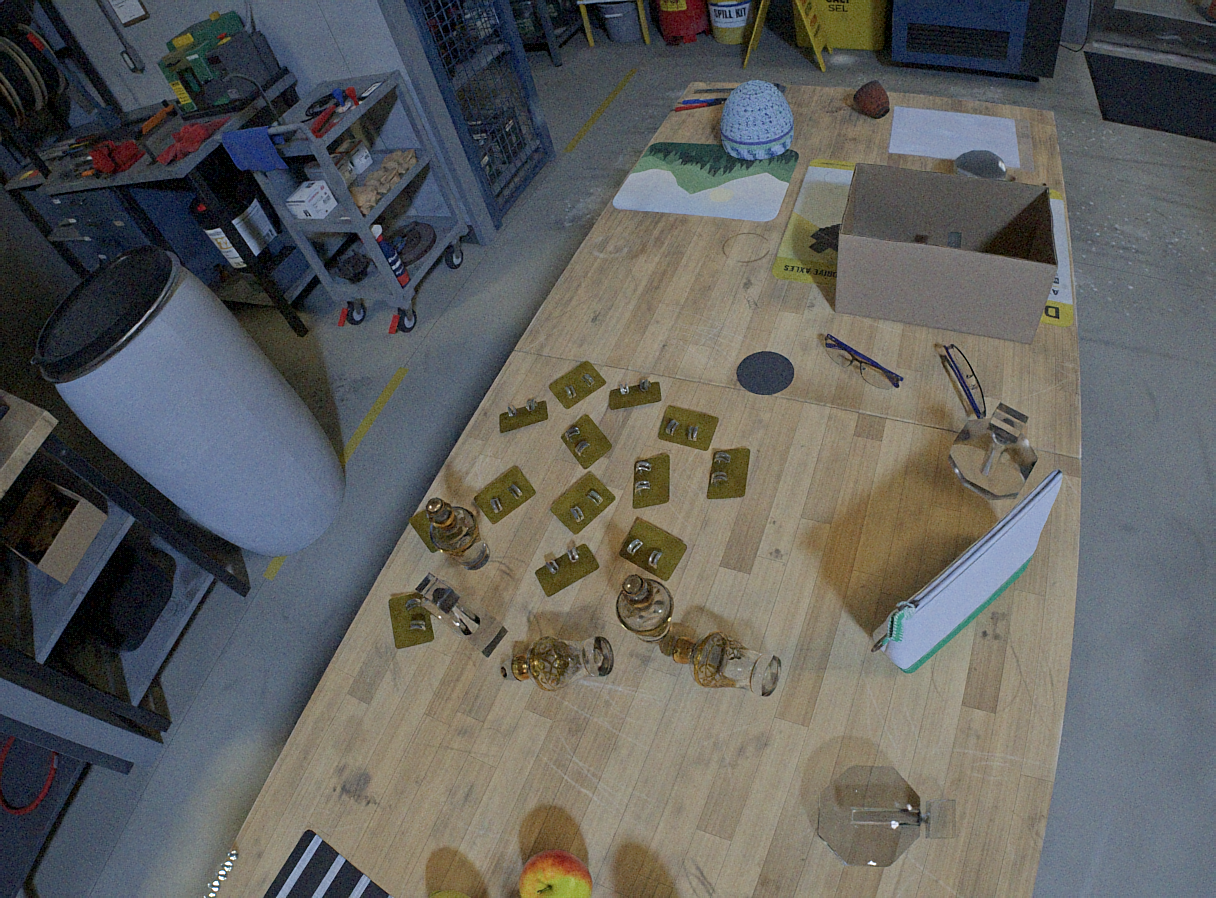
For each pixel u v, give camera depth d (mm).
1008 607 730
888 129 1345
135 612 1816
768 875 629
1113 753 1210
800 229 1194
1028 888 552
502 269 2641
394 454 2187
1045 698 658
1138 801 1136
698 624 814
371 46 2083
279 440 1766
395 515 2039
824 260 1133
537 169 2967
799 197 1251
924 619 615
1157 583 1389
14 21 2509
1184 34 2632
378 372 2447
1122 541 1475
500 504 958
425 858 708
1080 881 1085
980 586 662
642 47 3717
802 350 1028
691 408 1009
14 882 1347
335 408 2388
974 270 876
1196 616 1314
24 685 1331
